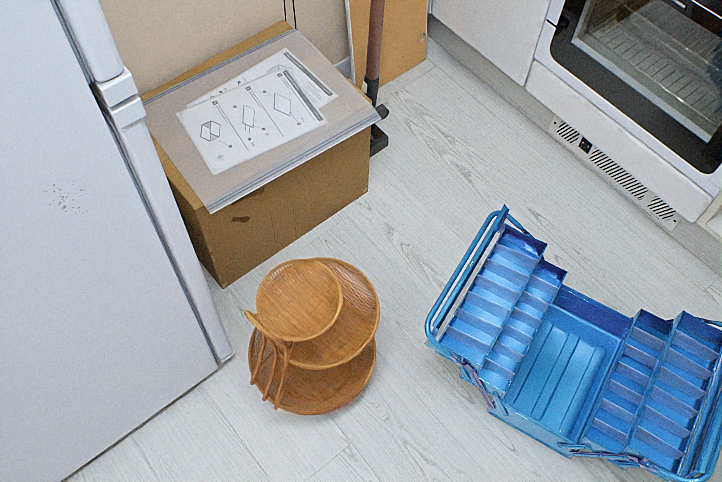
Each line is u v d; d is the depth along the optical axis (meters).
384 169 2.027
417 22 2.101
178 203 1.612
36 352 1.140
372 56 1.905
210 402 1.666
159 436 1.623
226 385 1.688
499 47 1.975
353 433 1.633
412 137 2.090
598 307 1.710
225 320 1.776
